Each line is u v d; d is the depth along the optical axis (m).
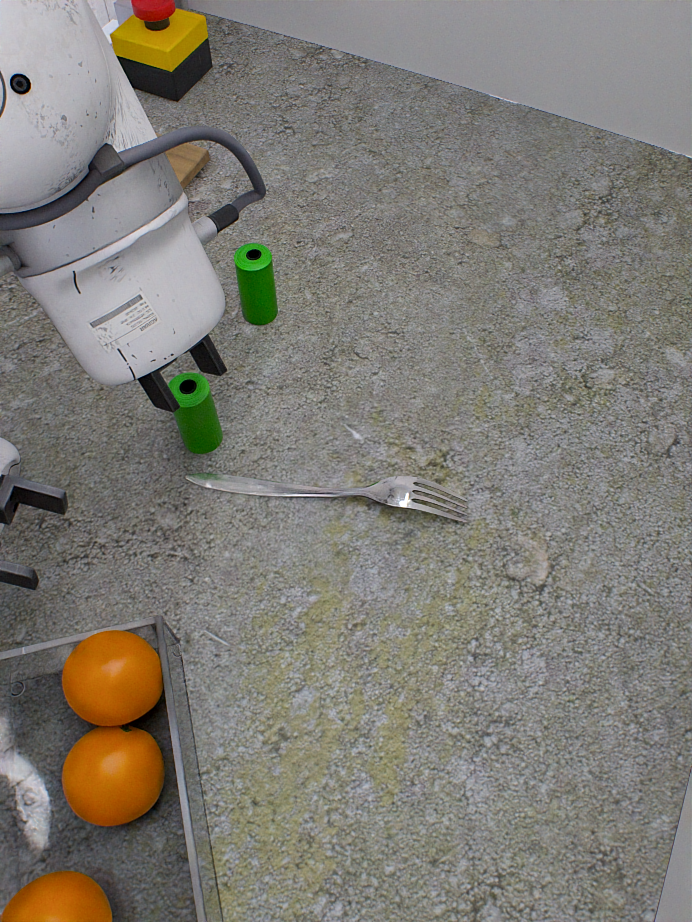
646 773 0.398
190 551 0.460
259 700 0.415
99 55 0.212
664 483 0.490
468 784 0.394
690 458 0.500
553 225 0.613
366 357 0.539
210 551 0.460
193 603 0.443
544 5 0.611
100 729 0.362
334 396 0.521
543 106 0.688
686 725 0.411
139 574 0.452
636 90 0.635
